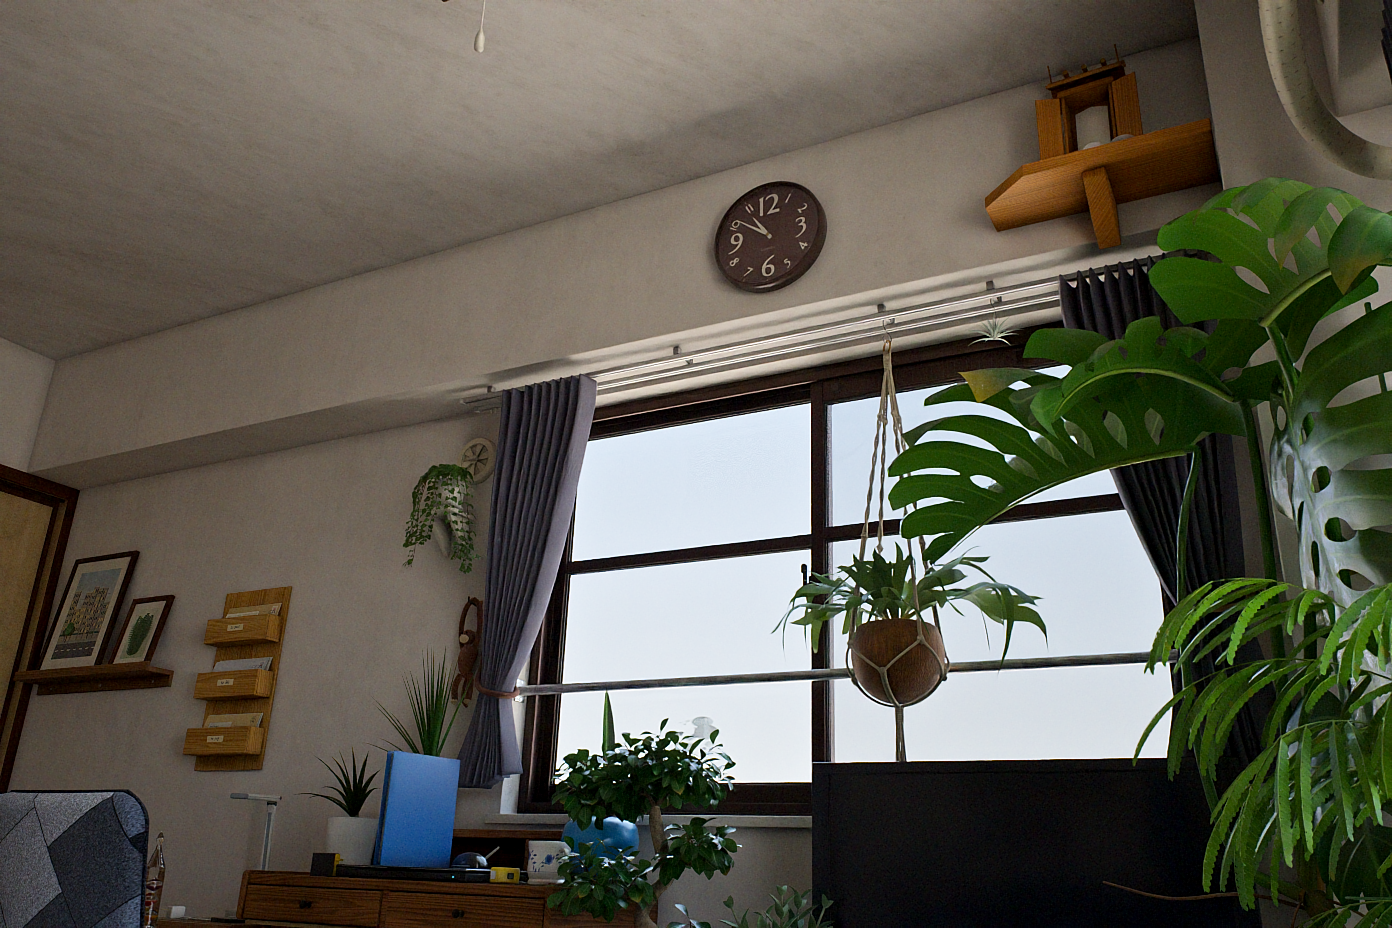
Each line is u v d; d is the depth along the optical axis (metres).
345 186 3.089
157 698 3.651
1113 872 1.914
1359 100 1.988
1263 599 1.265
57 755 3.798
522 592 2.888
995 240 2.500
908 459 1.968
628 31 2.484
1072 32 2.437
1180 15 2.379
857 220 2.696
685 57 2.556
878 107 2.695
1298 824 1.169
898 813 2.119
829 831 2.169
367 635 3.300
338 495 3.558
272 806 3.120
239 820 3.300
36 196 3.192
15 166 3.057
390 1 2.425
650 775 2.240
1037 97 2.570
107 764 3.662
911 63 2.547
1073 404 1.721
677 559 3.020
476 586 3.162
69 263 3.545
